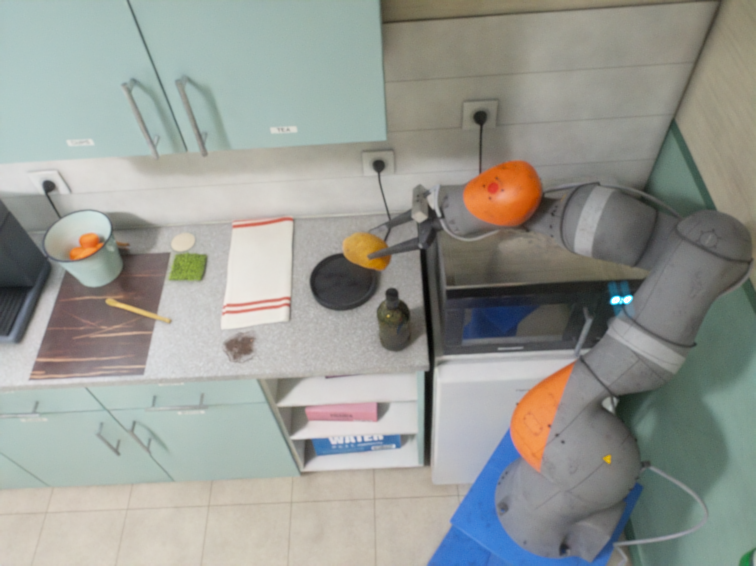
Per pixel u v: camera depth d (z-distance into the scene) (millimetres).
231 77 1112
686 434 1621
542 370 1580
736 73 1302
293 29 1040
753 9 1230
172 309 1681
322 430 1984
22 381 1577
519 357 1620
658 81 1496
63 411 1737
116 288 1734
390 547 2144
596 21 1367
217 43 1058
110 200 1778
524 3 1337
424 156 1671
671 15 1360
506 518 1415
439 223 1342
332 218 1842
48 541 2224
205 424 1829
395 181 1743
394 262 1731
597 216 1148
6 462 2032
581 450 1090
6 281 1691
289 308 1654
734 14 1298
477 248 1474
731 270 1027
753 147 1255
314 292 1662
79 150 1239
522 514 1355
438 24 1364
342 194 1779
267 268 1742
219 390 1657
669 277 1053
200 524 2227
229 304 1675
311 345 1589
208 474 2163
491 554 1933
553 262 1436
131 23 1025
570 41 1405
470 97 1521
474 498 1479
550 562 1387
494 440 1898
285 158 1665
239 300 1683
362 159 1666
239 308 1667
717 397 1451
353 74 1113
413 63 1441
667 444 1742
